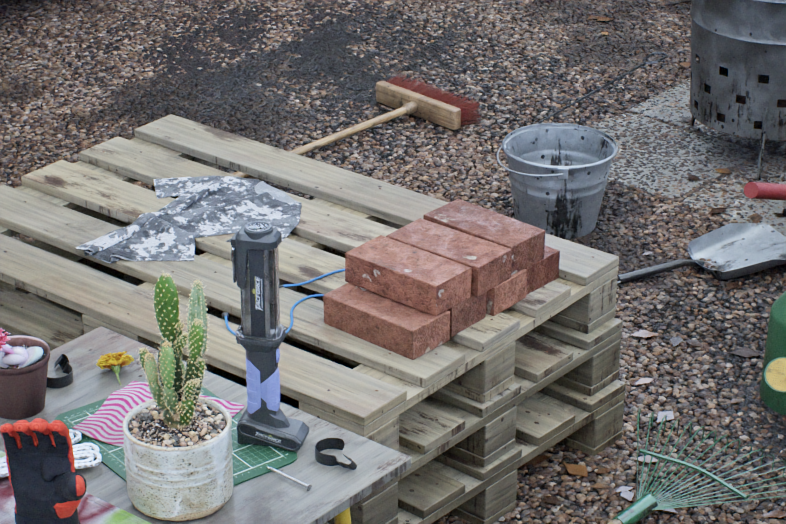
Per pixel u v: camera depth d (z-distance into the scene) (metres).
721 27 5.169
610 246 4.941
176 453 2.532
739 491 3.860
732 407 4.242
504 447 3.808
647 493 3.864
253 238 2.603
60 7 6.502
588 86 5.916
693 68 5.349
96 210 4.181
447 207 3.872
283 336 2.687
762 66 5.158
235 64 6.051
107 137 5.537
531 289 3.819
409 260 3.679
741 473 3.927
